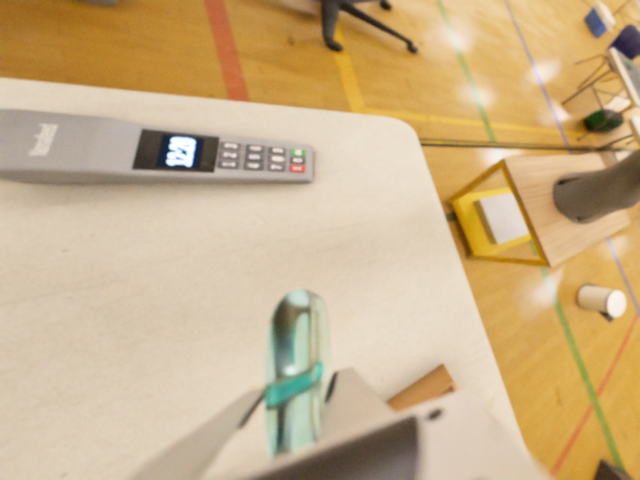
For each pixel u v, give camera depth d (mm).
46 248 191
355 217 330
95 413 182
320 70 919
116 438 183
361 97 983
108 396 187
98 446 178
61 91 219
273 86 808
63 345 183
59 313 186
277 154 285
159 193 234
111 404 186
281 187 292
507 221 993
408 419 64
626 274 1798
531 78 1888
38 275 185
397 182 382
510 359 1008
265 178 271
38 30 558
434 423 77
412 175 401
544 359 1110
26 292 181
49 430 170
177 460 75
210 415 211
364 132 376
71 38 583
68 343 184
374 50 1095
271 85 805
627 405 1346
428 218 394
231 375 225
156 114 250
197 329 222
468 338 370
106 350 192
